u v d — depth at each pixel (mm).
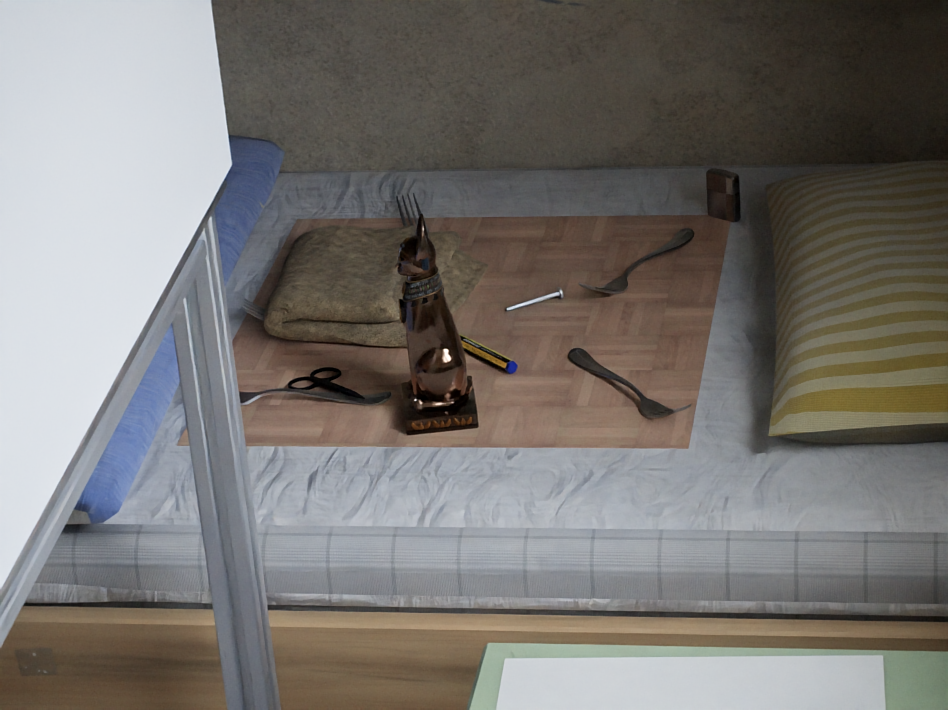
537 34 3165
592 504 2420
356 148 3270
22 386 1609
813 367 2487
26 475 1614
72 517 2458
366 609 2438
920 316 2509
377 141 3261
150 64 1895
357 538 2426
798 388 2475
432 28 3183
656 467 2482
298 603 2443
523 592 2402
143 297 1870
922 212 2708
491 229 2999
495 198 3073
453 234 2914
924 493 2388
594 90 3185
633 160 3216
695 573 2365
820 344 2511
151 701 2487
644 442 2527
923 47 3094
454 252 2902
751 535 2367
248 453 2576
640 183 3068
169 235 1939
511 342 2741
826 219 2729
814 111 3151
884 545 2339
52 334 1667
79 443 1719
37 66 1644
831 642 2337
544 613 2408
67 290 1698
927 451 2468
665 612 2386
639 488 2440
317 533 2436
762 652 2115
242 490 2211
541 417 2589
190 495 2497
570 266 2894
